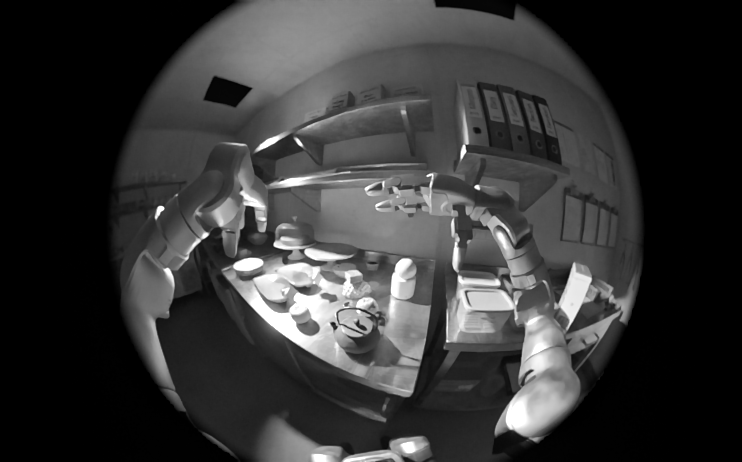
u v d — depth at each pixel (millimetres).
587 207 311
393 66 680
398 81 701
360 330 308
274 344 518
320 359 265
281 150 967
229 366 502
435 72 595
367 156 873
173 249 53
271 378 599
